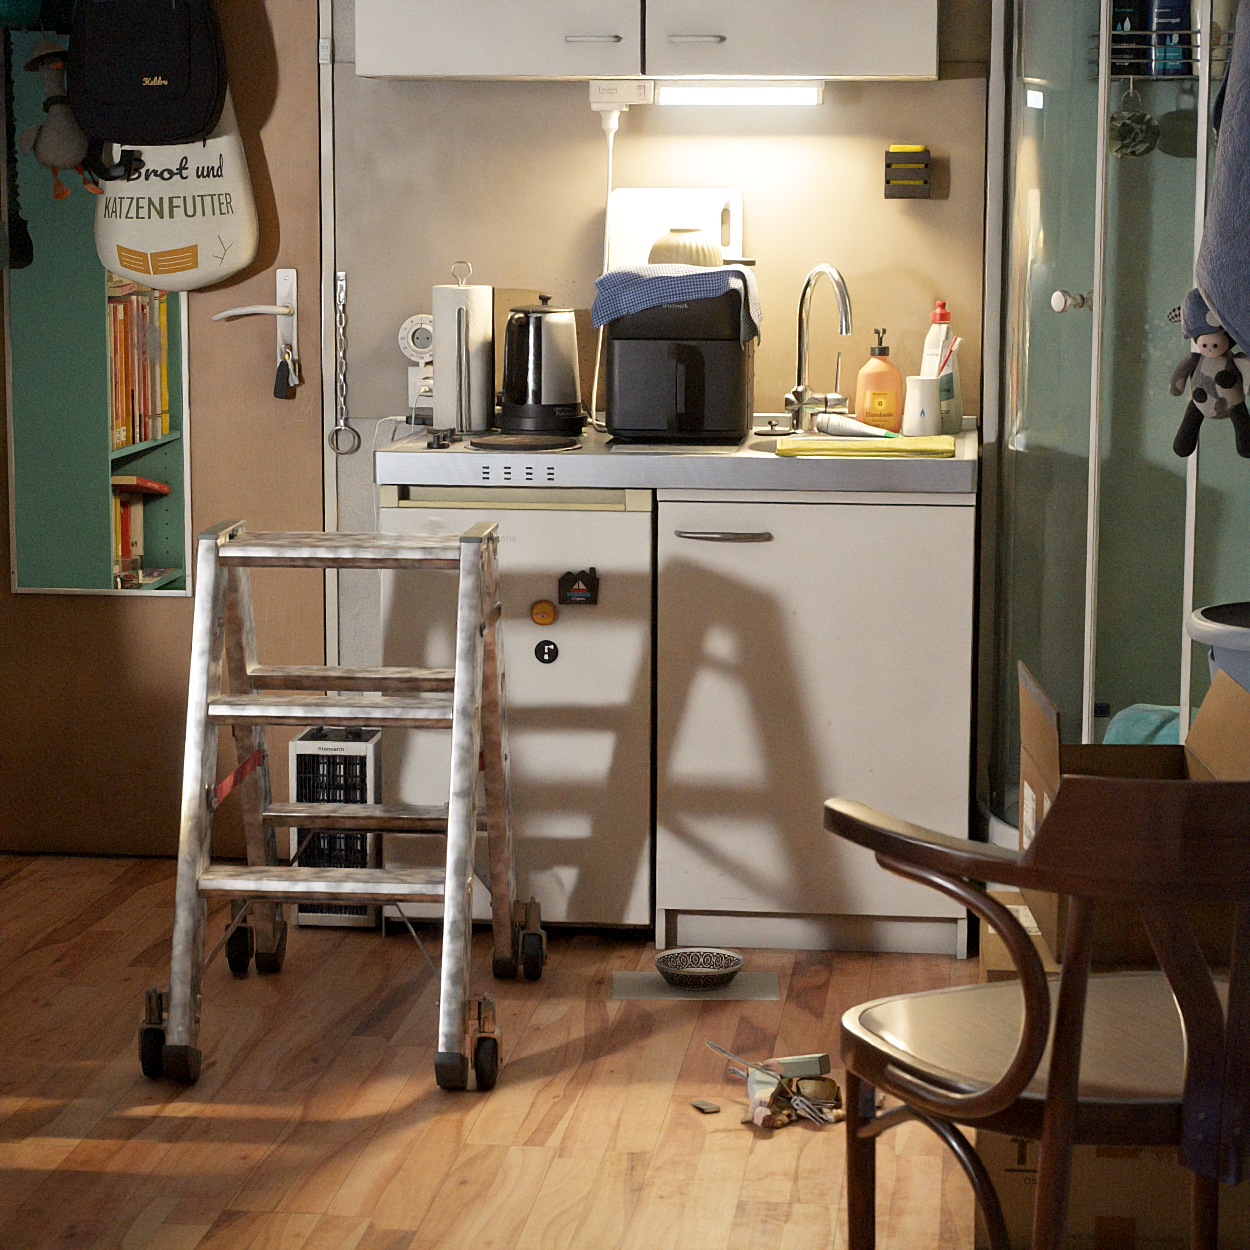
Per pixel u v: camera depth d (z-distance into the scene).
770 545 5.057
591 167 5.579
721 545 5.067
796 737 5.098
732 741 5.112
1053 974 3.675
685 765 5.127
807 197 5.542
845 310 5.282
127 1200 3.919
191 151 5.536
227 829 5.837
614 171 5.576
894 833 2.867
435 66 5.302
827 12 5.213
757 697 5.096
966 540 5.019
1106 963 3.705
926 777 5.083
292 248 5.663
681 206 5.553
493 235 5.618
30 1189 3.960
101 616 5.805
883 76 5.239
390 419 5.695
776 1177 4.017
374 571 5.739
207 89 5.397
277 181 5.648
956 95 5.486
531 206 5.602
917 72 5.210
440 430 5.509
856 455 5.007
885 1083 2.917
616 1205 3.906
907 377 5.429
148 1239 3.776
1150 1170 3.706
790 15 5.221
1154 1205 3.712
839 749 5.093
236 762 5.816
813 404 5.478
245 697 4.544
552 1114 4.283
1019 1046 2.772
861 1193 3.088
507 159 5.595
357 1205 3.903
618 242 5.564
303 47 5.607
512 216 5.609
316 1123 4.238
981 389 5.562
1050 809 2.748
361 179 5.631
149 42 5.395
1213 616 4.538
